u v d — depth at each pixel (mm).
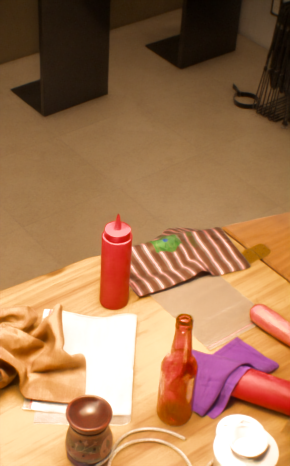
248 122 3934
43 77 3811
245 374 1451
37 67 4297
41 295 1670
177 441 1412
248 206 3458
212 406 1464
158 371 1526
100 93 4070
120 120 3934
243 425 1306
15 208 3430
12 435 1417
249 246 1789
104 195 3502
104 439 1345
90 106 4023
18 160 3683
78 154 3723
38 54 4400
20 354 1508
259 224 1844
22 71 4265
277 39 3684
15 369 1508
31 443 1405
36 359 1504
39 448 1398
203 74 4264
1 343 1476
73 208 3435
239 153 3743
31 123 3906
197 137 3835
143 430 1424
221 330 1604
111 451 1384
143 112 3988
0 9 4136
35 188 3533
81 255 3219
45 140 3802
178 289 1687
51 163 3669
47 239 3287
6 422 1437
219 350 1564
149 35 4574
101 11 3802
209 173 3628
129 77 4233
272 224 1845
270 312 1585
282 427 1436
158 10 4736
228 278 1713
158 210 3432
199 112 3994
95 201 3471
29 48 4365
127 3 4579
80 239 3290
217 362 1467
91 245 3264
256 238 1808
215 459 1309
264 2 4364
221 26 4290
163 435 1420
